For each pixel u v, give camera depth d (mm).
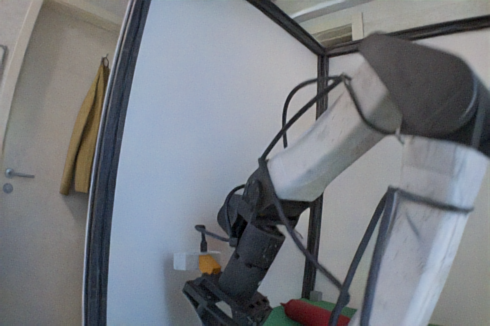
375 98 254
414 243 210
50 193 1450
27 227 1344
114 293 464
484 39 658
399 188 231
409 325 200
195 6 608
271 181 360
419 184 213
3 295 1205
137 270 500
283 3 1847
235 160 692
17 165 1321
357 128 279
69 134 1538
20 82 1324
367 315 148
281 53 839
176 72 574
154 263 527
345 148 298
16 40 1224
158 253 535
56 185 1477
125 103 464
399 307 209
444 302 640
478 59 668
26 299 1295
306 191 356
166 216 552
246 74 726
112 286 462
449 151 189
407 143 221
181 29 582
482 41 662
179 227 573
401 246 220
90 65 1623
